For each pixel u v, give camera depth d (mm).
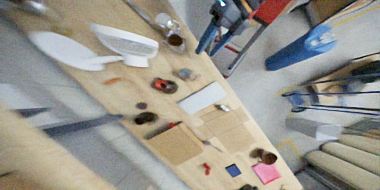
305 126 1329
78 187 117
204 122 542
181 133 442
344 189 1365
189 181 572
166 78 488
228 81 1444
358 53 1741
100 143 365
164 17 384
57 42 309
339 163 1406
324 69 1672
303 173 1820
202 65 507
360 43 1722
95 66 399
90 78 441
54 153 115
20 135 105
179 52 461
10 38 351
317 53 910
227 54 1209
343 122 1877
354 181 1178
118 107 471
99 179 132
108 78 451
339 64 1707
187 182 571
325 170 1386
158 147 433
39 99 309
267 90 1556
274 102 1600
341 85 1443
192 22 864
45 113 298
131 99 476
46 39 287
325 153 1635
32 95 302
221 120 555
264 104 1577
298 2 1275
